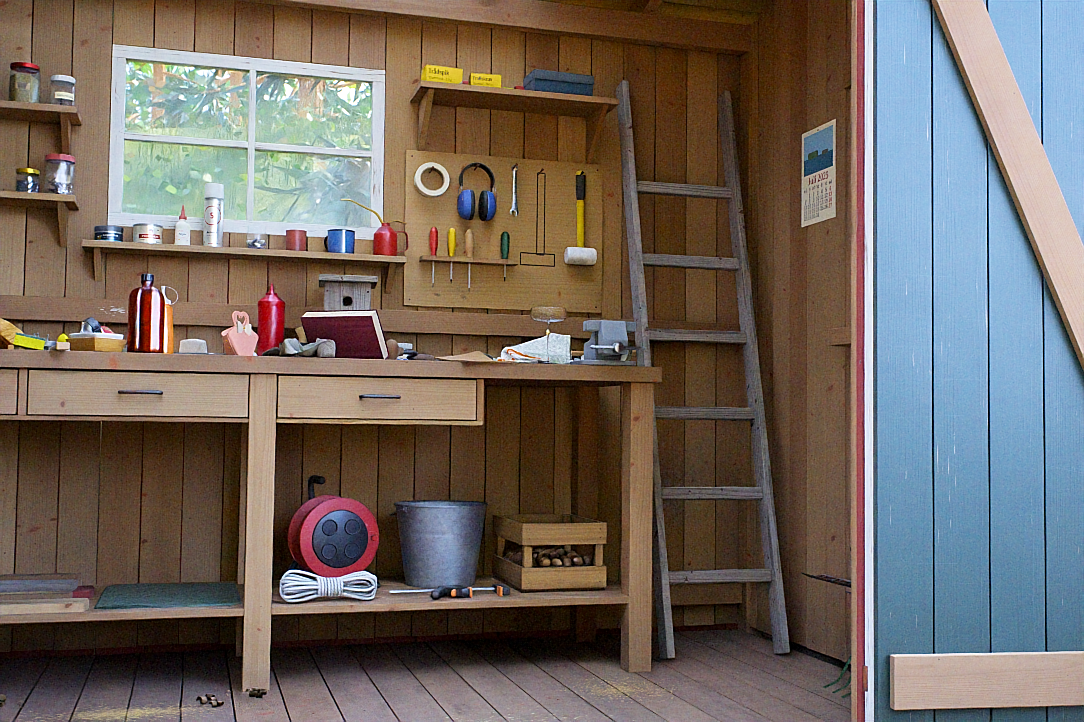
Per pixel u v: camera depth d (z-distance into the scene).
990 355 2.345
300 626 3.775
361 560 3.522
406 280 3.904
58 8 3.653
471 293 3.963
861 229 2.358
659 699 3.105
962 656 2.284
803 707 3.038
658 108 4.196
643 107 4.181
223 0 3.792
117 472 3.643
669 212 4.191
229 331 3.192
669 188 4.051
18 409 3.008
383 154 3.916
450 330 3.906
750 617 4.128
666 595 3.627
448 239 3.909
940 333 2.330
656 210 4.178
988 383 2.346
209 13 3.778
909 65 2.345
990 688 2.290
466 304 3.957
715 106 4.258
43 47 3.636
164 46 3.735
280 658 3.583
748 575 3.741
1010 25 2.384
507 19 3.986
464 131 3.995
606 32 4.084
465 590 3.365
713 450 4.199
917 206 2.334
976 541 2.322
